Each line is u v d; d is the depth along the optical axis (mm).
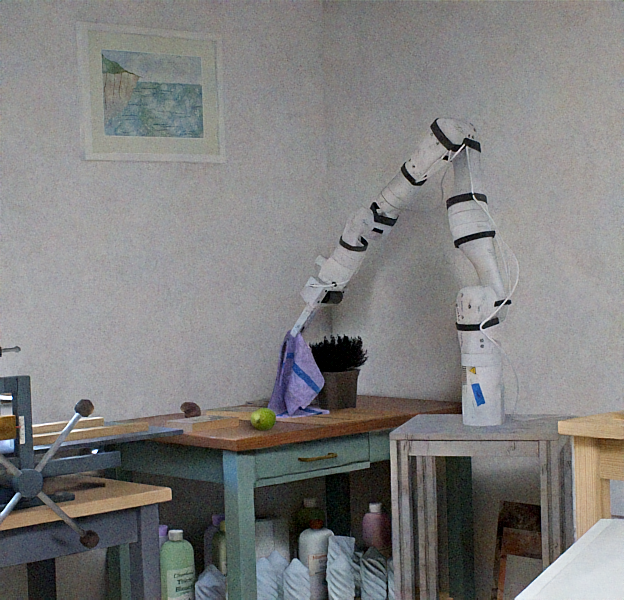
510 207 4098
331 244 4575
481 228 3618
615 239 3873
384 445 3984
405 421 3977
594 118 3894
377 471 4504
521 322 4097
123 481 3639
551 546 3450
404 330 4393
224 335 4310
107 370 4040
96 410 4019
